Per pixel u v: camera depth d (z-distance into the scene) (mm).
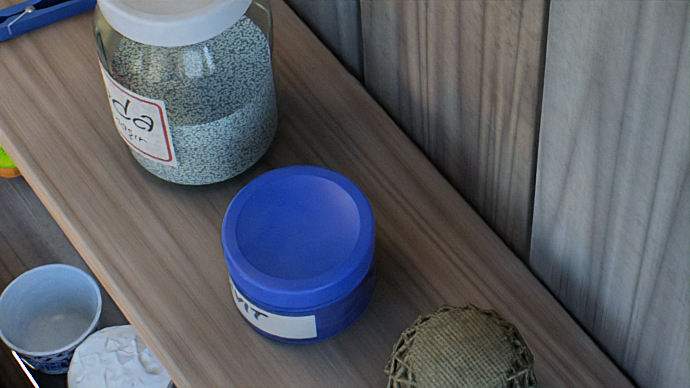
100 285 1474
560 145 729
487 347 734
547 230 787
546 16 689
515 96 746
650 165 669
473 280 816
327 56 900
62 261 1487
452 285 813
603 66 660
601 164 705
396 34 825
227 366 777
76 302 1431
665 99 632
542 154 749
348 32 880
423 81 826
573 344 796
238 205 775
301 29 911
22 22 890
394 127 873
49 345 1419
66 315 1437
